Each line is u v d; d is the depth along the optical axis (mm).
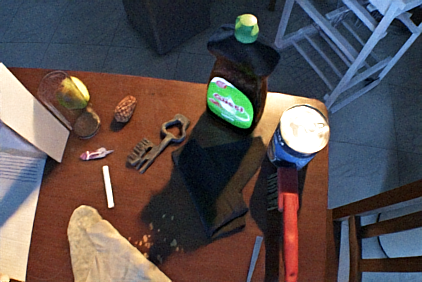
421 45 1684
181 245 527
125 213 543
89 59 1558
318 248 530
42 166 567
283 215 487
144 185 562
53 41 1602
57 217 534
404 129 1468
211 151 588
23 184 553
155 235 531
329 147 1419
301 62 1486
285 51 1504
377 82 1385
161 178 568
